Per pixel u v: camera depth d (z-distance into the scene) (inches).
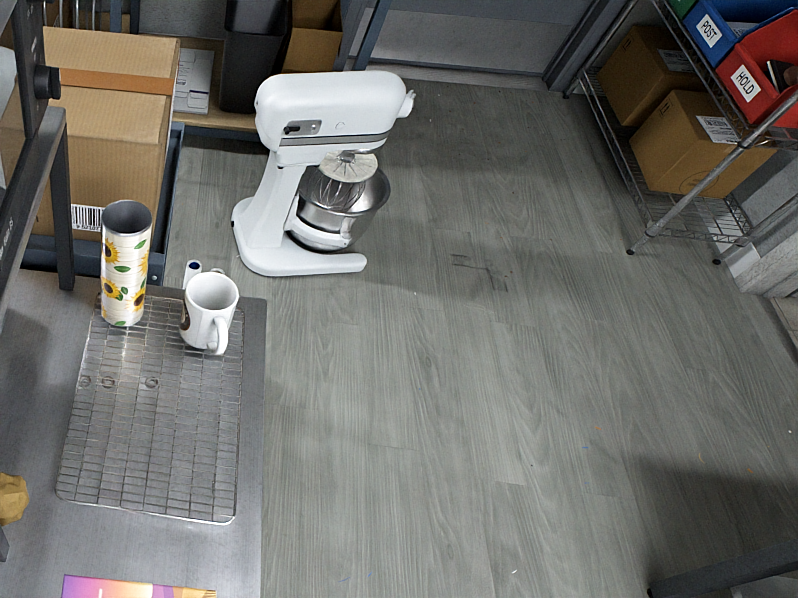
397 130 102.01
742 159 80.22
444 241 88.16
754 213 83.55
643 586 62.07
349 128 69.32
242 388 36.88
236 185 94.23
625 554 63.82
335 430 71.34
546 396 74.17
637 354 77.69
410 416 72.47
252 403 36.32
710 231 89.66
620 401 73.90
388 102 67.06
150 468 33.98
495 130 102.26
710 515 66.22
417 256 86.51
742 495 67.51
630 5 93.86
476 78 110.16
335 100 66.54
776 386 75.29
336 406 73.10
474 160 98.01
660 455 70.05
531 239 88.56
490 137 101.24
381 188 80.72
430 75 110.47
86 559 31.21
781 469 69.26
